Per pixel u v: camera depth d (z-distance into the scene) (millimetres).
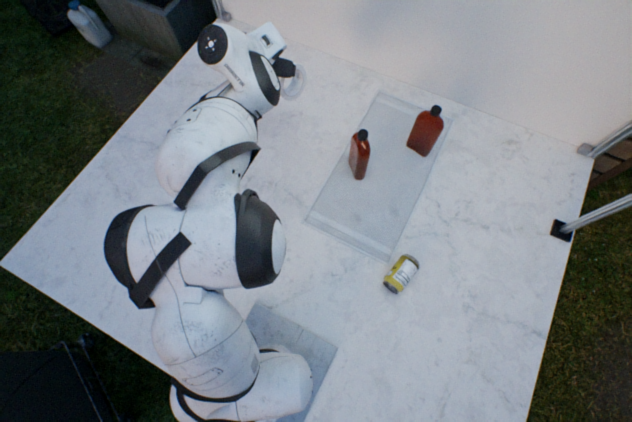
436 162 1119
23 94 2270
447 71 1122
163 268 344
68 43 2446
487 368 885
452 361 894
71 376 1378
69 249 1040
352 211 1060
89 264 1020
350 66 1291
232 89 616
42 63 2377
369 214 1055
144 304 385
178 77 1293
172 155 349
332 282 981
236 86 603
